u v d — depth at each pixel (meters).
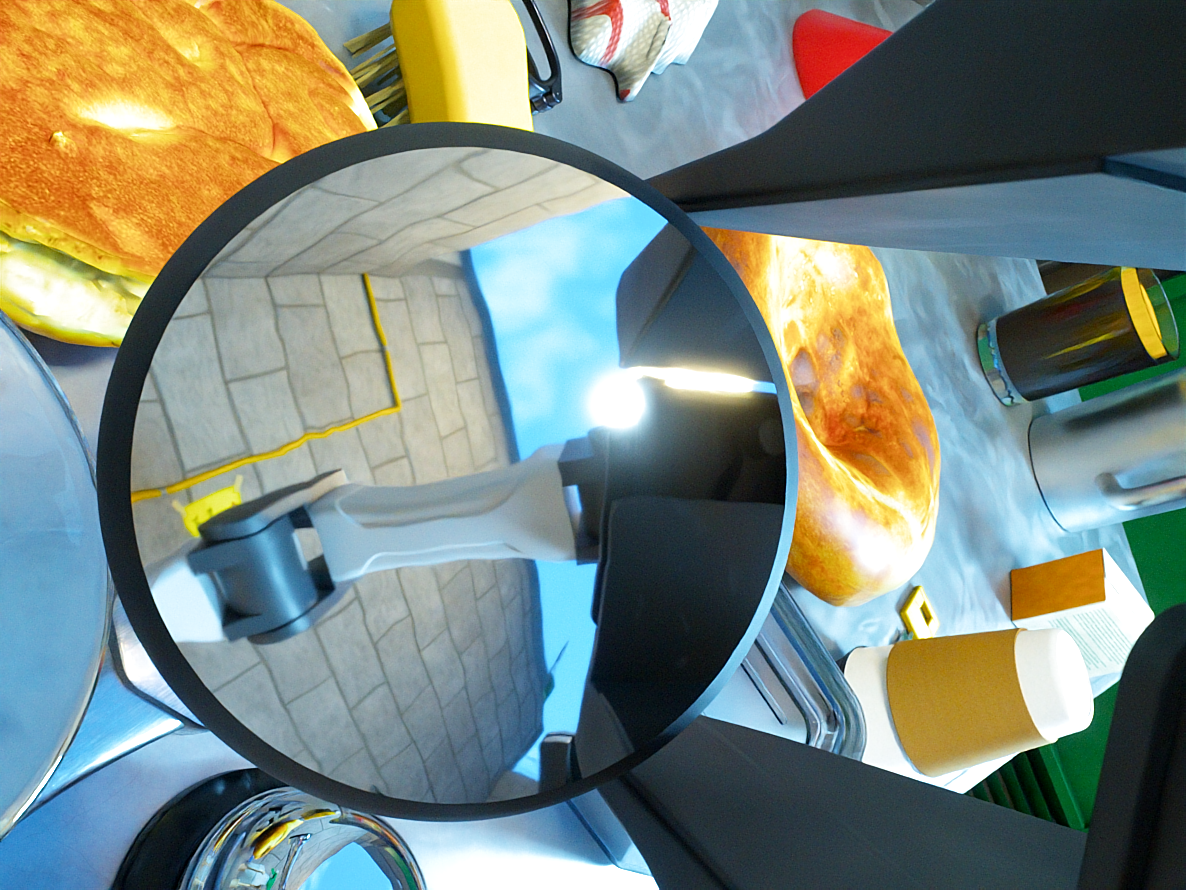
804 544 0.547
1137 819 0.076
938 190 0.097
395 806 0.120
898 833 0.130
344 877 0.300
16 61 0.287
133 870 0.302
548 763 0.119
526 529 0.115
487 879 0.394
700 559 0.121
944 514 0.757
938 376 0.816
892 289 0.799
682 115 0.647
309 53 0.379
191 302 0.112
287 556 0.112
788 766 0.142
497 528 0.114
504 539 0.115
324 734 0.115
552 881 0.416
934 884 0.121
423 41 0.429
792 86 0.770
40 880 0.290
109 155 0.294
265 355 0.112
